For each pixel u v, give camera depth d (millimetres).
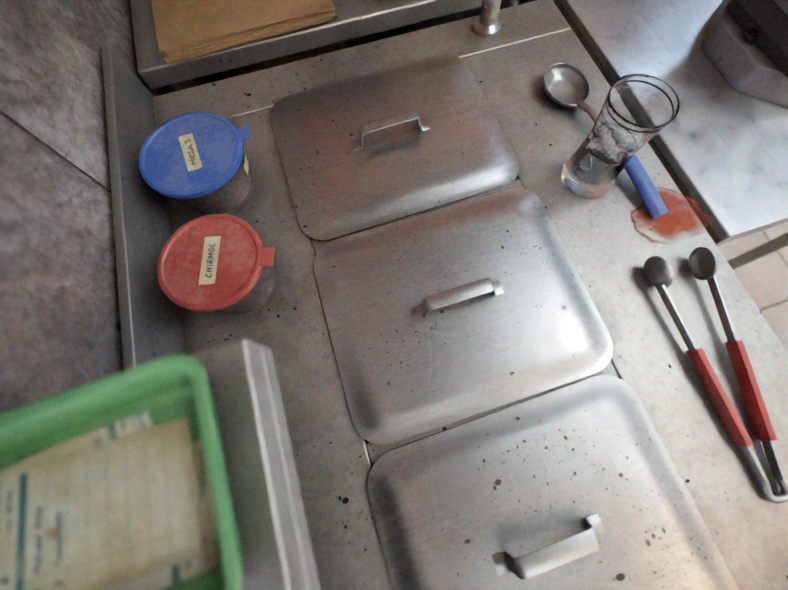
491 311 452
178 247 415
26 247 305
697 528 378
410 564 369
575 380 434
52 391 288
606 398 417
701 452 407
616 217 503
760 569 371
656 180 522
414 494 388
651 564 365
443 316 451
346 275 471
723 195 522
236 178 480
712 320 455
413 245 483
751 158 542
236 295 393
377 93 569
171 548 209
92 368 333
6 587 205
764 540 379
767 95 569
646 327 453
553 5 641
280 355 450
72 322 327
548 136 550
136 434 230
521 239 483
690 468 402
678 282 471
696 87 587
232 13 584
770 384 429
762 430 400
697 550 369
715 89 585
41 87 378
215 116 480
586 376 435
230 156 461
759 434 404
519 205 501
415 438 417
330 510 395
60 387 296
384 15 621
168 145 468
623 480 389
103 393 211
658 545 370
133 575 205
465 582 362
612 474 391
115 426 232
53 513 216
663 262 440
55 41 423
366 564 378
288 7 586
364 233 496
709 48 599
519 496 386
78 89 437
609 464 394
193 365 212
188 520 214
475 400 422
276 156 547
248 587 206
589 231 497
